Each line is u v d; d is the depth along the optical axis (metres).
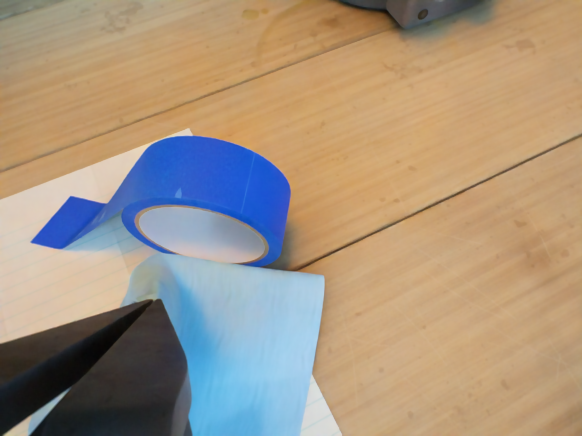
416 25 0.322
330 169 0.278
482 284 0.244
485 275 0.247
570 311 0.238
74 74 0.313
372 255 0.252
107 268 0.248
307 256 0.252
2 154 0.283
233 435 0.209
